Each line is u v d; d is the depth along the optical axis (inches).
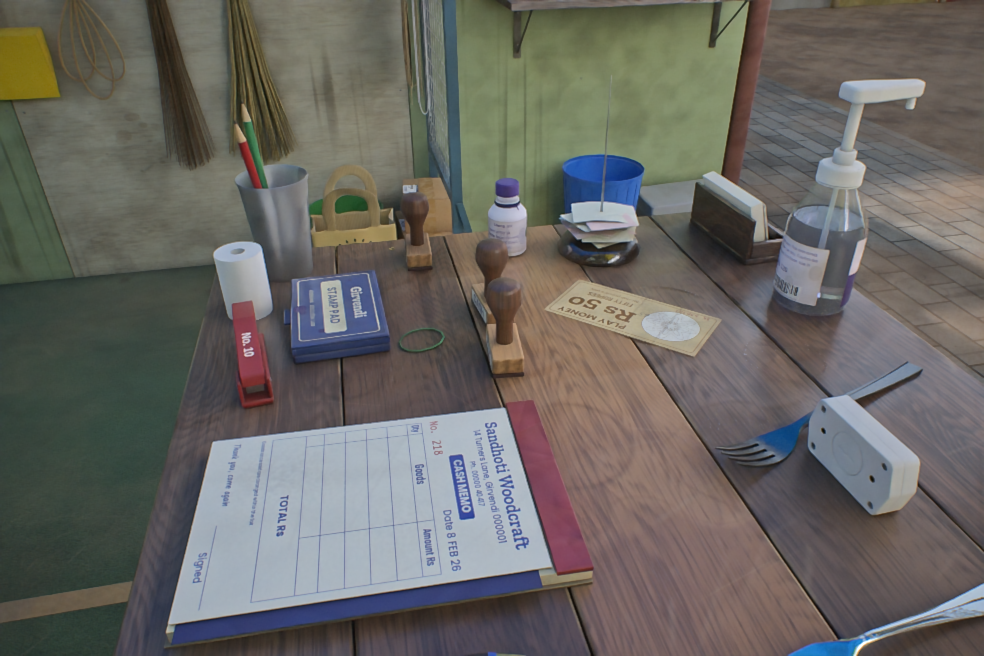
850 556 15.47
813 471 17.69
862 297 25.03
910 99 21.59
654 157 108.83
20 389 77.97
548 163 105.80
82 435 71.32
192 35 87.76
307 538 15.42
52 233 96.37
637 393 20.44
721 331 23.24
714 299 25.02
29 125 89.17
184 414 19.83
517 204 27.23
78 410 74.74
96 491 64.69
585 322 23.78
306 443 18.05
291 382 21.06
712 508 16.67
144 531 60.61
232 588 14.35
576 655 13.54
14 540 59.95
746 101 106.68
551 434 18.96
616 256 27.10
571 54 98.35
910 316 89.17
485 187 105.69
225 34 88.44
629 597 14.61
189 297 95.08
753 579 14.97
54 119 89.39
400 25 92.00
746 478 17.51
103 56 86.98
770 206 119.73
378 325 22.48
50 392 77.45
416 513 16.00
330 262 27.75
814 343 22.57
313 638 13.89
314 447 17.92
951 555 15.47
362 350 22.13
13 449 69.65
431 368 21.61
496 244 22.83
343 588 14.32
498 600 14.59
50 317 90.98
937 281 96.84
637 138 106.68
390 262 27.72
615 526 16.23
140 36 86.69
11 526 61.26
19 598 55.06
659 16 98.18
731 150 110.71
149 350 84.28
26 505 63.32
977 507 16.63
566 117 102.77
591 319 23.85
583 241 26.89
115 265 100.33
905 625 13.49
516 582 14.48
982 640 13.75
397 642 13.81
